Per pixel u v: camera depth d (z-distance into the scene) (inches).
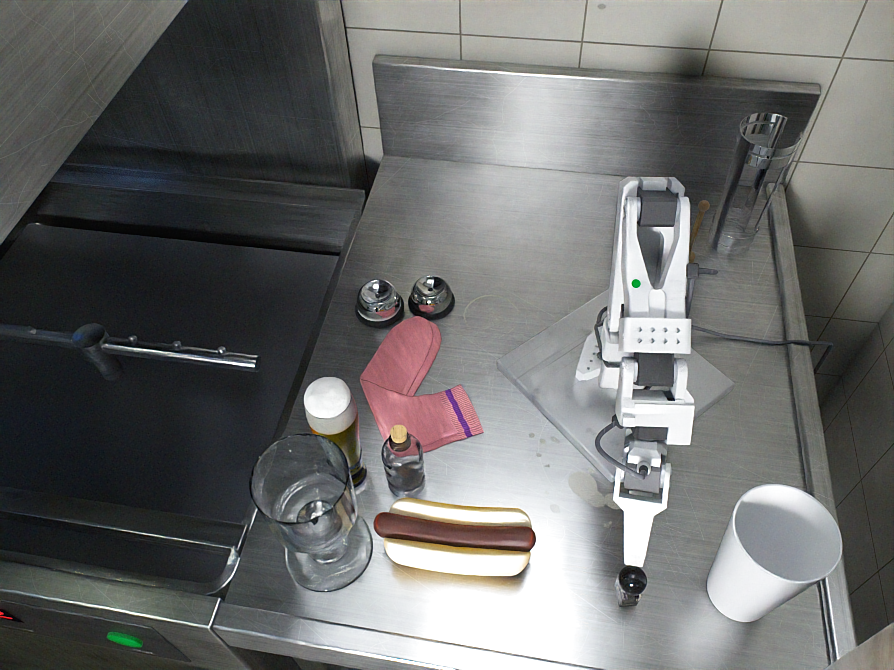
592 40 35.28
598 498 28.53
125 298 42.68
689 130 37.24
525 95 37.30
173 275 43.69
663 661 24.79
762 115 32.58
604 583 26.48
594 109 37.24
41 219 47.22
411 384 31.93
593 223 38.00
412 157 41.74
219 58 35.81
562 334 32.87
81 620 28.20
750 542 25.47
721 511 28.03
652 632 25.38
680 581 26.43
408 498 26.98
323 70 35.32
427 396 31.54
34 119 14.75
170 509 34.33
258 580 26.98
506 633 25.52
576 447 29.84
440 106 38.70
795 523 23.63
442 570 26.00
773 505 23.64
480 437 30.39
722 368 32.11
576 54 35.99
